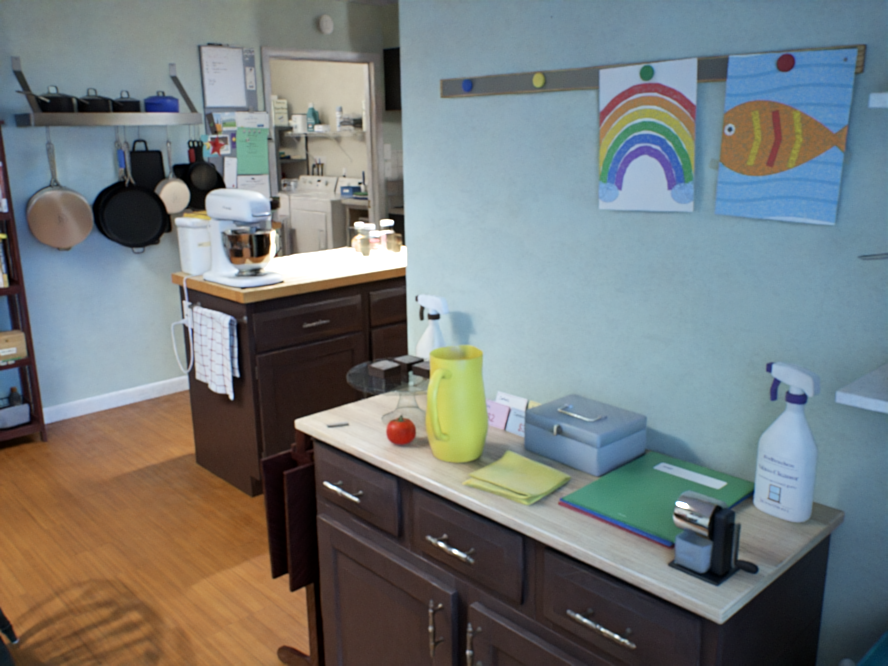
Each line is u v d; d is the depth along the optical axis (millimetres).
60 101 3981
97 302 4464
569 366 1830
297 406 3404
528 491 1462
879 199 1289
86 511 3341
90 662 2383
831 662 1492
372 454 1689
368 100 6196
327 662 2027
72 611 2640
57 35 4096
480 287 1997
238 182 4910
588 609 1324
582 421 1607
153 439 4117
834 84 1295
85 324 4440
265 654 2405
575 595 1345
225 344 3228
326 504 1930
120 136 4395
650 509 1394
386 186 6385
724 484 1486
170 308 4762
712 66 1440
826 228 1357
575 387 1828
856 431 1382
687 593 1166
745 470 1551
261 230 3355
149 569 2887
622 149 1608
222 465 3600
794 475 1346
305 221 7615
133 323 4624
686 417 1627
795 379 1332
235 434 3447
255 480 3434
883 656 1252
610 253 1691
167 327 4770
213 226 3344
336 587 1936
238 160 4884
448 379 1593
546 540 1350
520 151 1822
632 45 1565
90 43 4210
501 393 1910
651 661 1249
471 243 1992
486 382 2043
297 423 1893
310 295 3374
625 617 1272
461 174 1974
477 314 2022
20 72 3997
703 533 1189
